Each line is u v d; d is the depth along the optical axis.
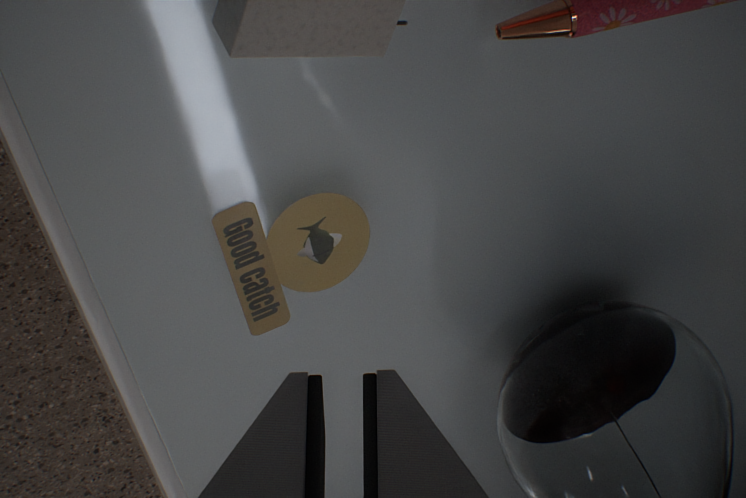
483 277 0.551
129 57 0.445
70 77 0.443
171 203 0.484
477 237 0.538
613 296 0.581
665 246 0.573
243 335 0.530
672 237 0.572
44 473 1.810
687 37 0.512
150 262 0.496
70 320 1.677
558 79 0.505
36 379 1.714
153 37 0.444
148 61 0.448
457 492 0.273
